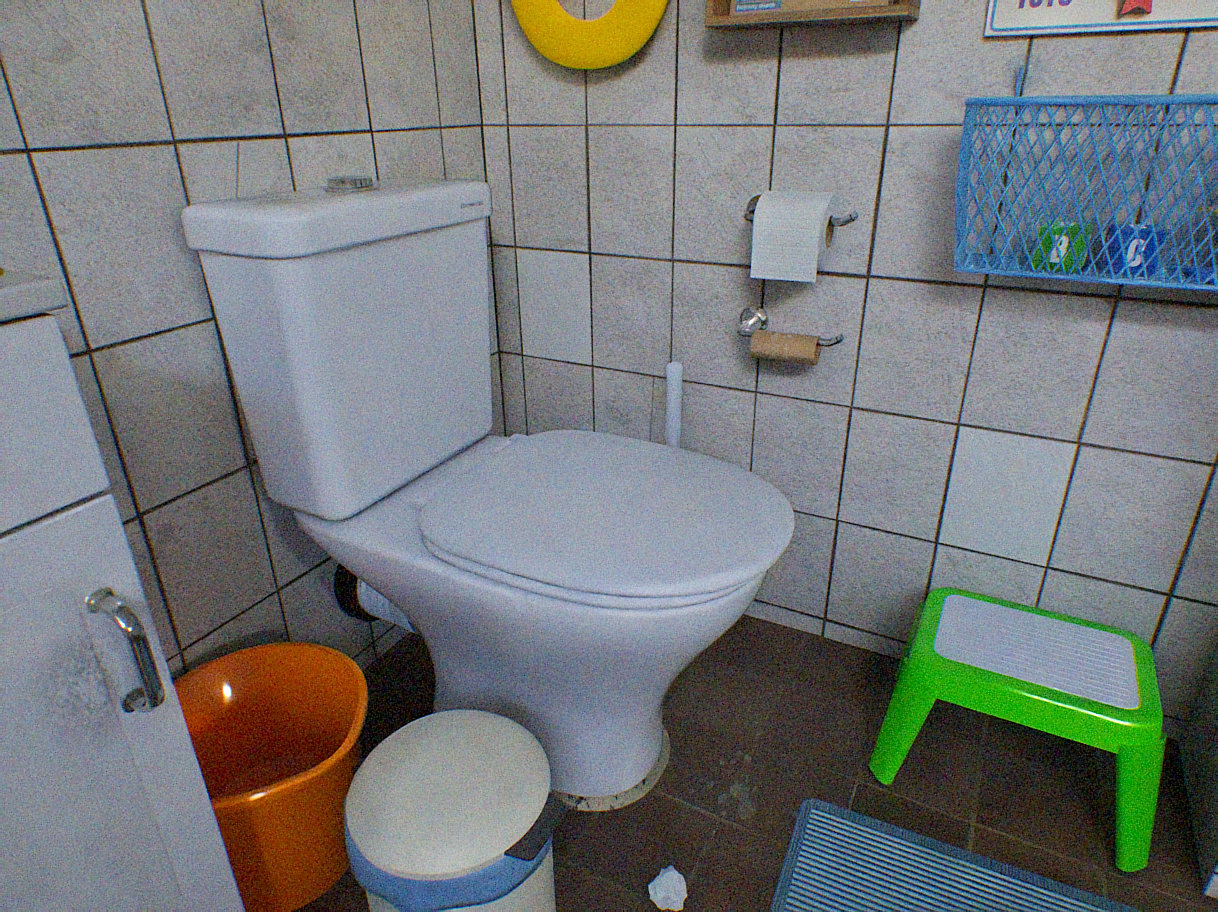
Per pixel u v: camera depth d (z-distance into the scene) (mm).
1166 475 1043
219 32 905
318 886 947
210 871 715
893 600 1309
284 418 942
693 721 1226
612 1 1160
